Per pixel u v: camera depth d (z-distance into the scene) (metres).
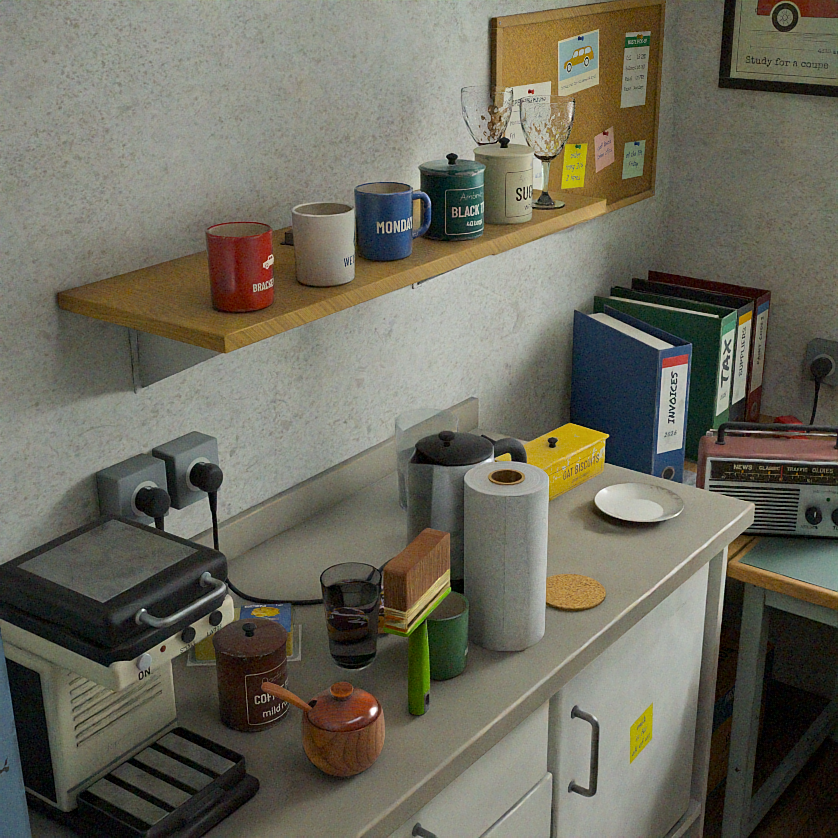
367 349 2.187
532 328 2.598
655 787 2.199
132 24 1.652
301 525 2.103
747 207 2.832
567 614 1.837
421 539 1.567
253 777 1.471
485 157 1.927
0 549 1.669
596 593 1.878
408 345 2.277
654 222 2.918
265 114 1.875
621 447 2.566
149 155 1.721
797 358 2.868
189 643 1.352
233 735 1.581
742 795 2.494
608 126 2.642
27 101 1.554
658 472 2.495
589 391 2.634
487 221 1.960
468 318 2.408
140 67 1.677
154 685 1.478
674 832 2.322
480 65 2.264
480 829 1.680
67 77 1.592
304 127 1.946
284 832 1.417
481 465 1.751
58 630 1.308
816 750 3.013
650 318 2.663
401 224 1.750
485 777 1.659
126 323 1.579
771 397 2.935
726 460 2.340
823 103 2.664
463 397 2.453
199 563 1.354
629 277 2.881
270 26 1.844
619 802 2.087
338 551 2.019
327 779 1.501
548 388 2.703
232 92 1.814
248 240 1.523
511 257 2.479
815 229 2.754
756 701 2.425
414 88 2.133
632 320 2.583
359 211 1.752
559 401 2.752
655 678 2.093
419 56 2.125
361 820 1.434
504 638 1.740
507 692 1.660
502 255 2.453
